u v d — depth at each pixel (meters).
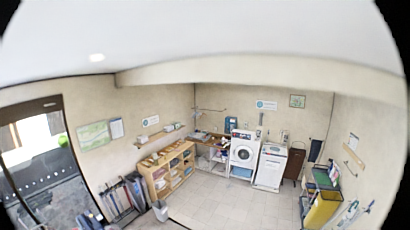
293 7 0.235
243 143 2.788
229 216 2.101
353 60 0.453
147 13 0.321
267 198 2.410
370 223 0.411
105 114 1.706
